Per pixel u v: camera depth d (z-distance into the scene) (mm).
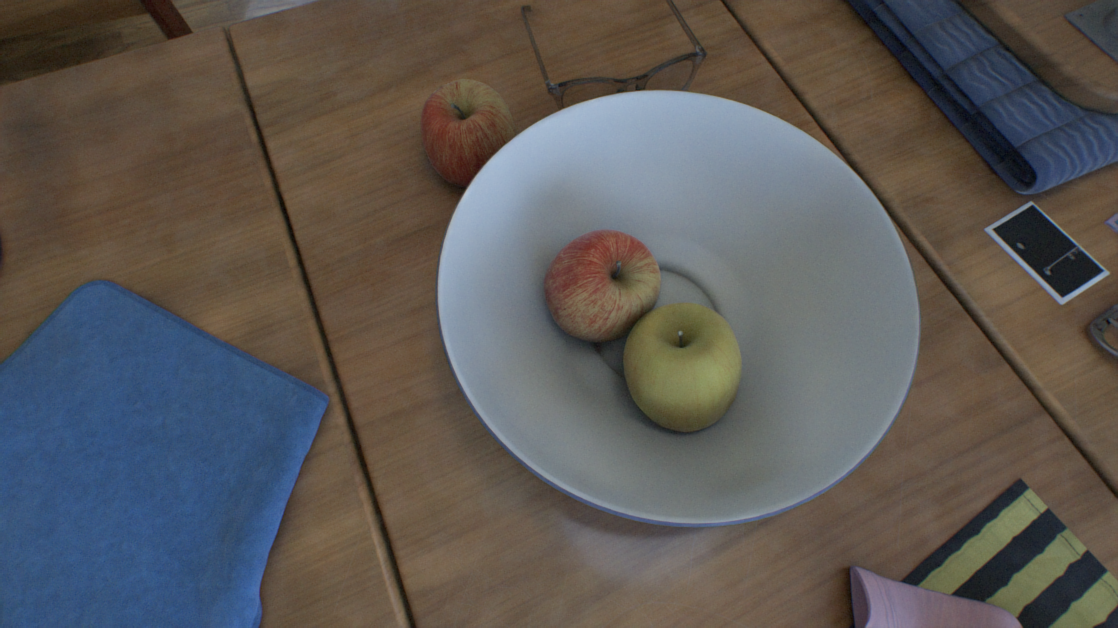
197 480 388
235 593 351
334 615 359
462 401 415
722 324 352
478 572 371
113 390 412
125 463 392
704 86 533
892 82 534
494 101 438
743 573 372
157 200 477
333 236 467
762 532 382
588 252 363
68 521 378
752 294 425
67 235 463
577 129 411
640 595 367
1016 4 495
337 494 387
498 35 556
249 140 502
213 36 549
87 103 516
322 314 441
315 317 442
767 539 380
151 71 531
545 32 558
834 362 376
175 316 434
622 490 329
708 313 358
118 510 381
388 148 503
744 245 432
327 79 532
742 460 354
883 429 313
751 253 430
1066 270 457
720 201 436
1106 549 380
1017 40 491
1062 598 368
